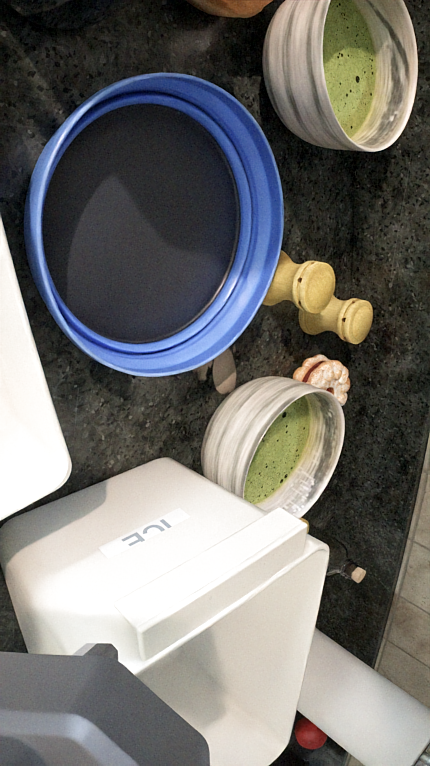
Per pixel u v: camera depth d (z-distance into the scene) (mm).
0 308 212
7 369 247
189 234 323
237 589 236
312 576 305
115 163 271
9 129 229
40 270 235
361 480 565
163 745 61
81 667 69
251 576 241
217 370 391
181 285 334
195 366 326
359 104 341
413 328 443
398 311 449
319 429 424
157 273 316
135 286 309
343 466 579
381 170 406
